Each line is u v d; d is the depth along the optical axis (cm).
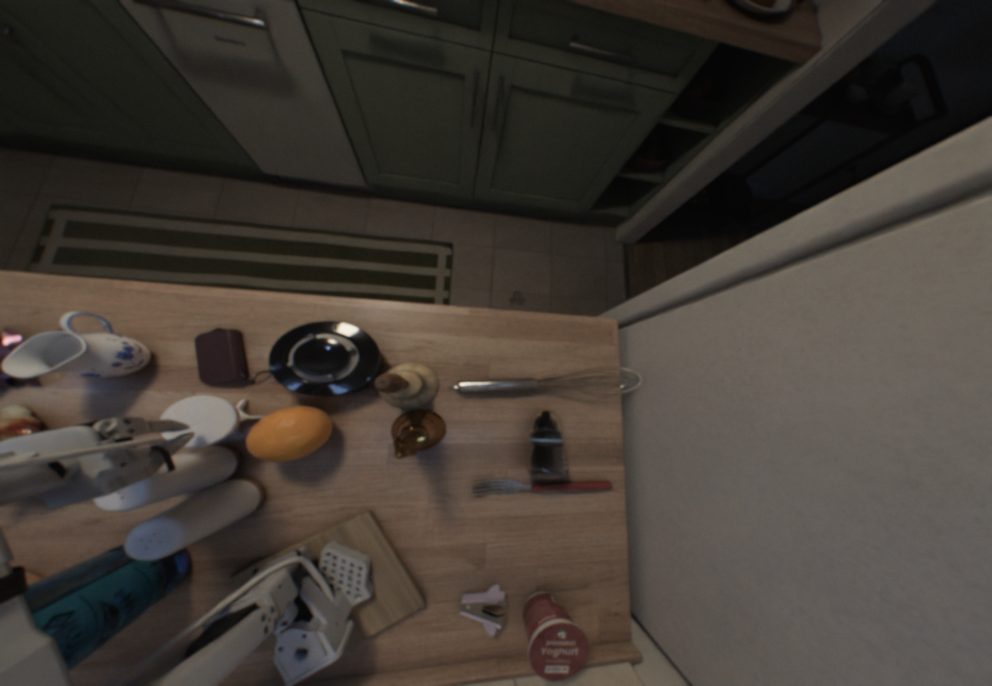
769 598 23.6
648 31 71.6
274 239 127.7
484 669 32.3
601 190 127.3
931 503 16.2
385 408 37.3
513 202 137.0
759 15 69.8
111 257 115.2
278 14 70.0
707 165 106.1
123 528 30.4
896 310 18.1
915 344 17.2
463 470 37.4
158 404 33.1
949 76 115.9
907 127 104.0
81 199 117.9
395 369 37.2
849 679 18.8
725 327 29.4
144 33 75.0
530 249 149.7
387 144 107.3
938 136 141.8
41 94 92.2
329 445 35.3
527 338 42.6
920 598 16.3
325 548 30.9
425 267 137.4
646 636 38.6
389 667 32.0
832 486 20.4
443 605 34.0
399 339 39.3
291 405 35.5
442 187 128.3
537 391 41.3
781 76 81.8
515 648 34.4
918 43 105.6
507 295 142.2
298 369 32.8
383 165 117.4
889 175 18.8
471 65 80.1
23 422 29.2
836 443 20.3
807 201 189.2
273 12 69.6
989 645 14.2
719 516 28.4
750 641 24.7
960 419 15.5
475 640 33.9
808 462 21.8
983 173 15.5
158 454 22.3
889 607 17.4
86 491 17.6
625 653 34.9
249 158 115.0
